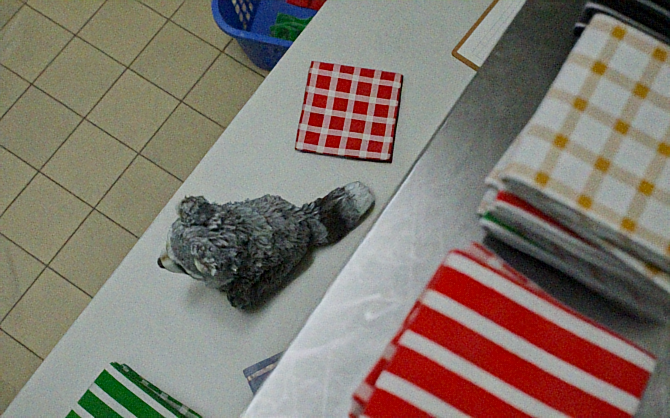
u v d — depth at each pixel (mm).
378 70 1254
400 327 582
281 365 596
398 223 634
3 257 2096
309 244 1144
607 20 569
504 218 596
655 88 555
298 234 1096
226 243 979
